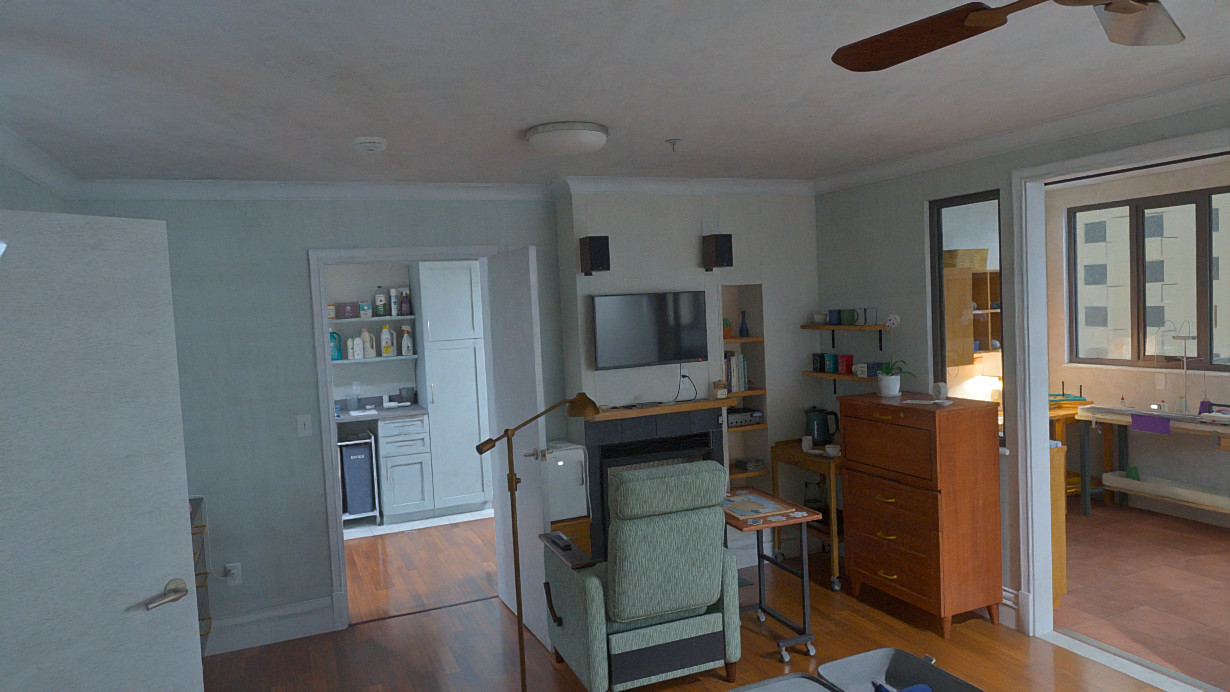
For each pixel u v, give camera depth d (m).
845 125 3.472
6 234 1.872
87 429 2.026
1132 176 5.801
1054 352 6.529
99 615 2.043
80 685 1.999
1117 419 5.533
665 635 3.425
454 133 3.240
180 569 2.241
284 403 4.287
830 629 4.103
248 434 4.223
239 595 4.230
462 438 6.718
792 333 5.204
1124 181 5.901
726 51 2.329
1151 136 3.236
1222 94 2.974
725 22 2.080
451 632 4.307
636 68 2.455
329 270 6.799
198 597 3.613
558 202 4.791
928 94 2.982
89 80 2.300
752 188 5.028
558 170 4.273
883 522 4.224
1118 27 1.583
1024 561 3.922
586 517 4.610
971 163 4.067
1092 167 3.466
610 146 3.679
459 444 6.709
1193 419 5.095
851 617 4.239
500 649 4.063
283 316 4.272
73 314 2.001
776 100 2.956
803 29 2.167
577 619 3.398
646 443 4.829
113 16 1.832
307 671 3.922
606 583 3.652
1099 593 4.391
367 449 6.502
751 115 3.184
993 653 3.748
